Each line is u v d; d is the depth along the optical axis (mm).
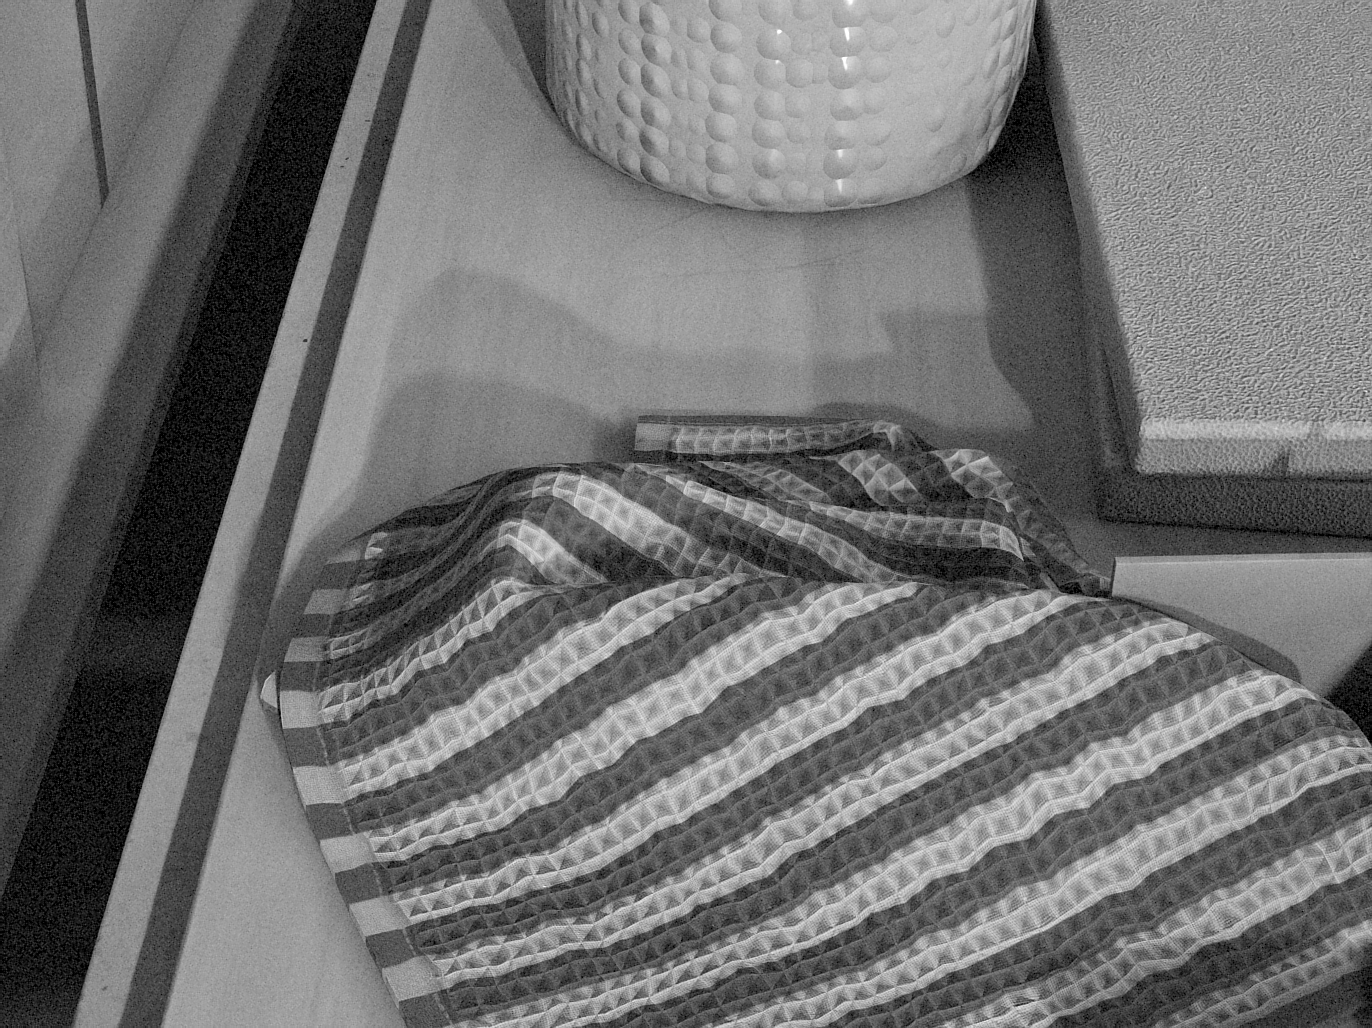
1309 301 791
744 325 846
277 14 1226
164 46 1179
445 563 698
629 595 657
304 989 624
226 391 1146
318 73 1367
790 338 841
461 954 630
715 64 861
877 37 855
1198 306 788
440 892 645
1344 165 854
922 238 889
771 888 637
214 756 707
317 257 899
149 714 985
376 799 666
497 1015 615
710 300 857
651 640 650
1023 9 898
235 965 630
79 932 899
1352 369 764
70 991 878
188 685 729
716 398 814
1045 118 954
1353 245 816
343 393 812
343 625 707
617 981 624
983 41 880
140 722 981
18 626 884
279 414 828
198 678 731
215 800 694
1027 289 866
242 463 808
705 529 701
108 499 939
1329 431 743
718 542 701
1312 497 758
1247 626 675
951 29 866
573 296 857
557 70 919
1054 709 649
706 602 656
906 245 885
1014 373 829
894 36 856
